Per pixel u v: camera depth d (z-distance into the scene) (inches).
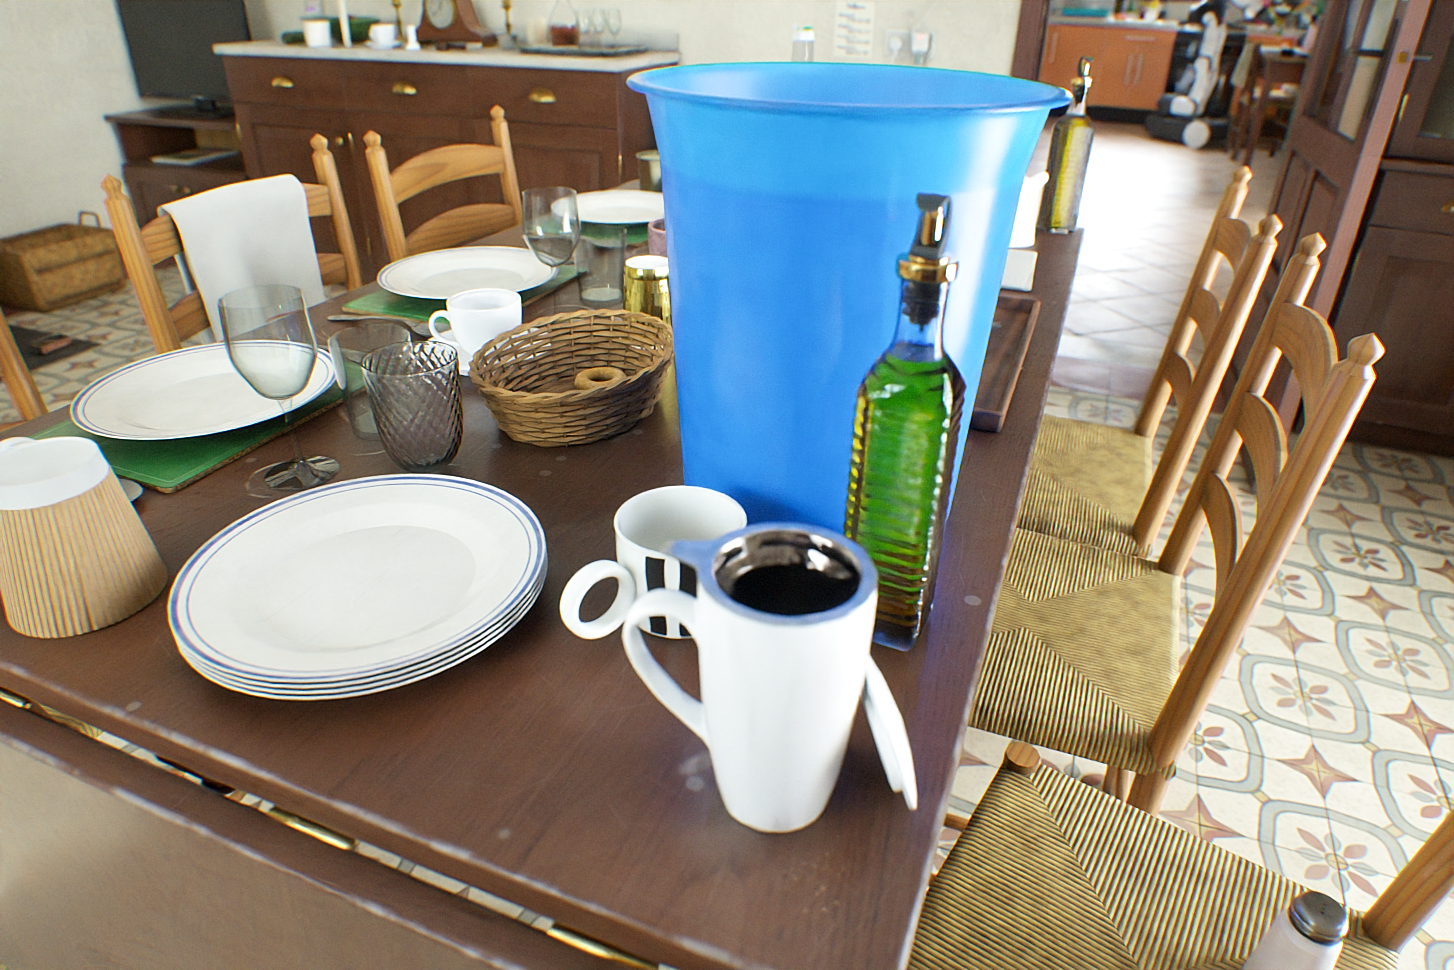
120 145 155.75
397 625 23.56
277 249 56.82
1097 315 141.94
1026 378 40.79
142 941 25.02
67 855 24.18
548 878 17.85
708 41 124.70
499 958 17.59
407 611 24.09
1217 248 56.66
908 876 18.04
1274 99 266.30
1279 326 41.43
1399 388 98.62
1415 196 90.14
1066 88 342.43
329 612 23.97
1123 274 162.46
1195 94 298.40
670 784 20.02
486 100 121.38
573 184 122.29
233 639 22.15
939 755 20.90
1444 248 91.16
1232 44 316.00
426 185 66.54
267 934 21.18
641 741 21.13
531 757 20.63
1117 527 53.75
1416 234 91.57
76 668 22.82
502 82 119.30
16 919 29.15
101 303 139.35
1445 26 84.32
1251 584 32.98
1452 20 83.91
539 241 59.87
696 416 27.50
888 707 18.16
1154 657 43.40
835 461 25.69
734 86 29.42
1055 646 44.29
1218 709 65.00
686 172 23.62
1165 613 46.46
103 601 24.09
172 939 23.95
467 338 39.56
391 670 21.34
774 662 16.08
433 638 22.30
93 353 121.17
